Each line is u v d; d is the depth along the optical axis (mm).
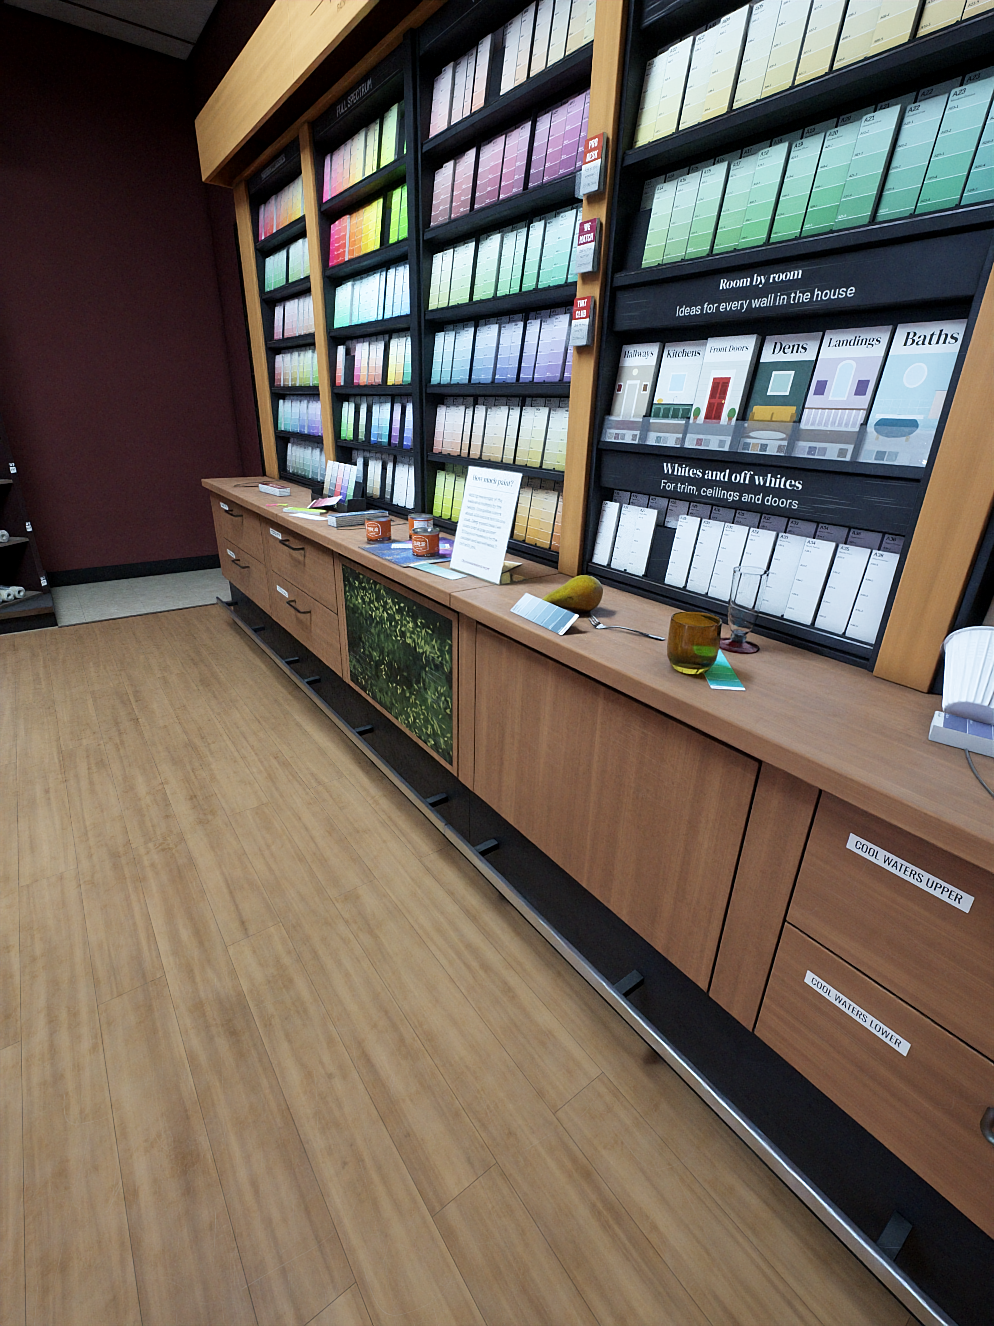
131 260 3637
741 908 904
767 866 851
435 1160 1010
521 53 1326
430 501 2005
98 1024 1212
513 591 1358
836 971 798
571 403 1368
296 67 1796
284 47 1830
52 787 1936
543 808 1269
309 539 2066
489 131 1539
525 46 1314
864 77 831
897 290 861
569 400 1390
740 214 1029
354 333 2196
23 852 1658
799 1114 935
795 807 797
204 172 2650
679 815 964
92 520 3941
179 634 3214
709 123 1013
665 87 1086
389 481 2238
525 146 1382
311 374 2602
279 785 1981
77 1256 885
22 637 3112
